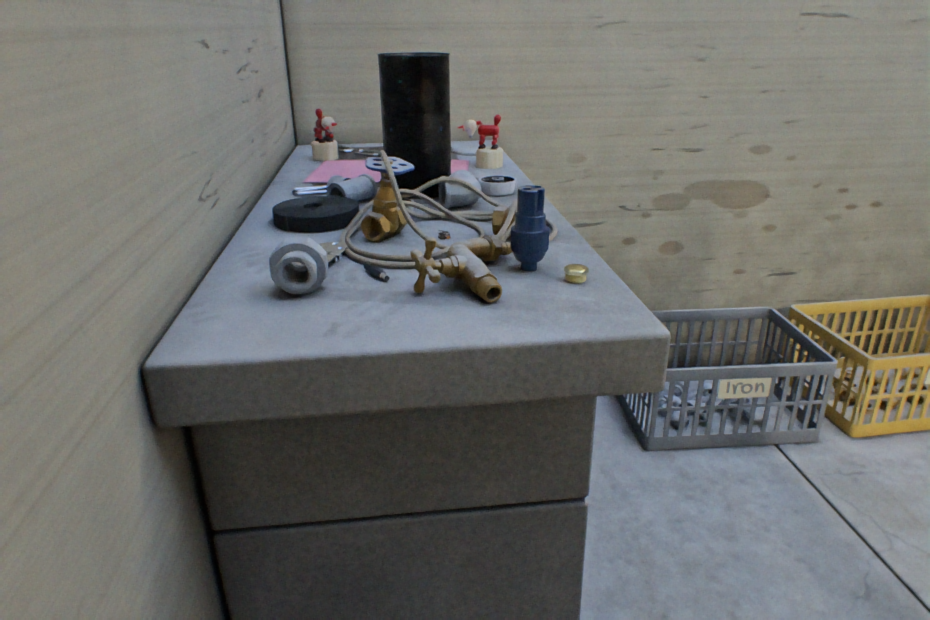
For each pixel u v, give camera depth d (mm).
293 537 664
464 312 598
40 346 375
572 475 679
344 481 645
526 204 661
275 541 663
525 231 671
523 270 698
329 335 555
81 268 429
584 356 556
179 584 575
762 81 1497
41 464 369
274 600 693
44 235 386
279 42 1282
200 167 709
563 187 1533
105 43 485
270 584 683
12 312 350
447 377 546
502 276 682
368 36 1353
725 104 1507
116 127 496
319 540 670
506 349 543
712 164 1559
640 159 1531
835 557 1155
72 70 432
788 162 1582
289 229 827
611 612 1048
